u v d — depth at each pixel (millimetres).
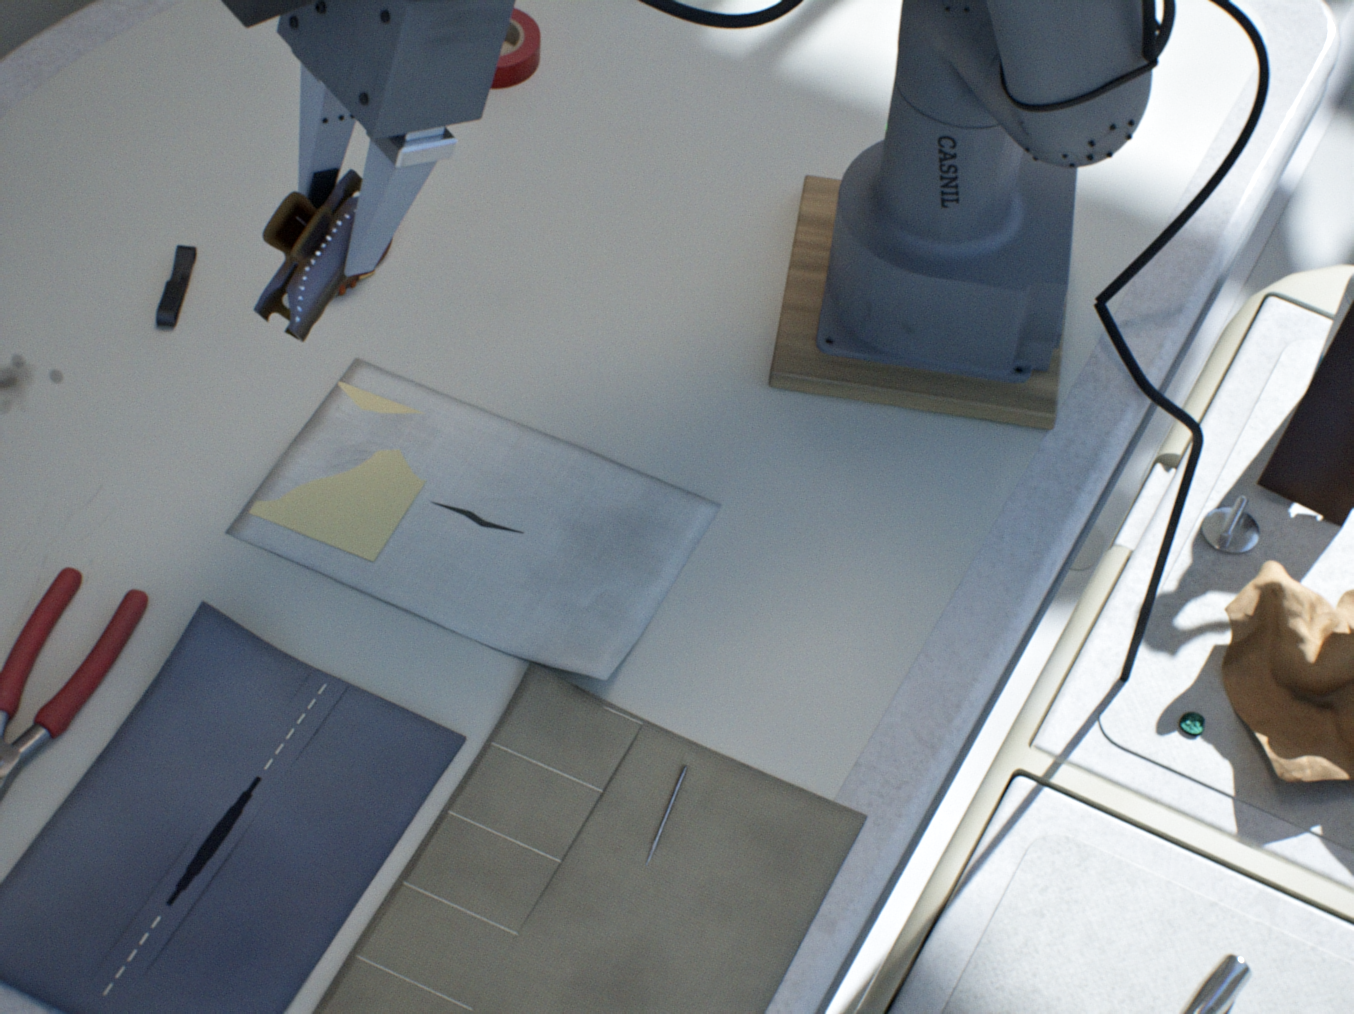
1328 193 2791
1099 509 1594
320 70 1282
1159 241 1622
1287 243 2742
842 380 1608
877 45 1816
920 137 1515
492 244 1681
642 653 1494
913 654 1504
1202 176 1756
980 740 2344
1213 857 1755
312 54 1284
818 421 1606
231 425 1579
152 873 1387
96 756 1432
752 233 1699
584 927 1382
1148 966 1697
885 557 1545
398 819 1415
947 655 1506
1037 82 1338
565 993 1358
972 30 1417
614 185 1719
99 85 1751
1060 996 1681
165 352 1611
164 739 1436
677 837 1419
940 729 1475
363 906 1385
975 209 1549
